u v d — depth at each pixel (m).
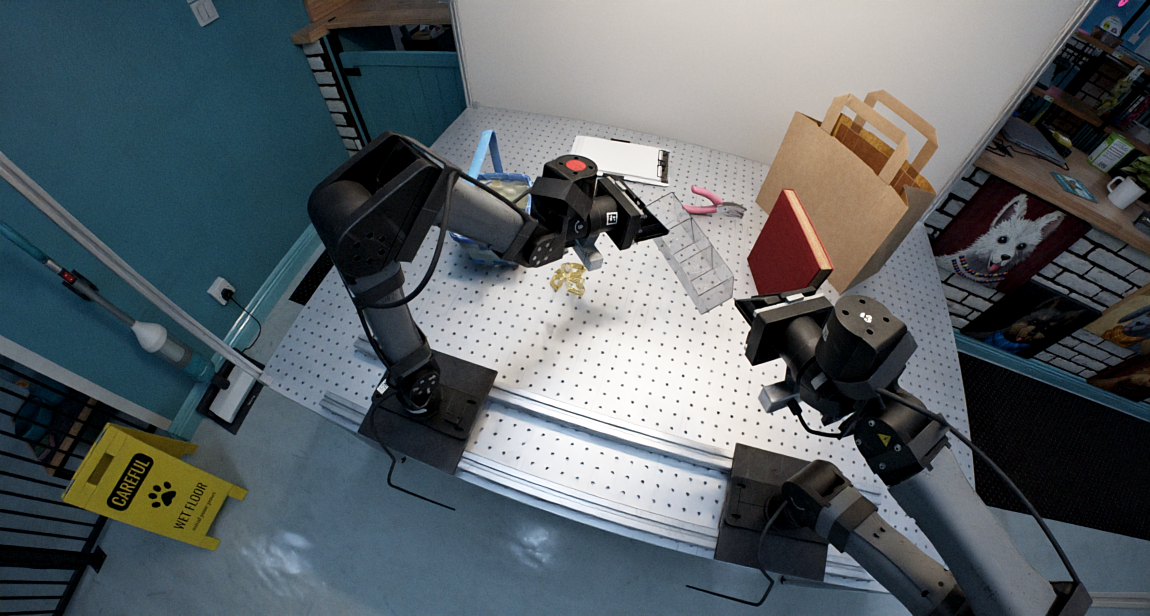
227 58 1.082
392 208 0.312
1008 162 0.861
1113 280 0.913
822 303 0.414
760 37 0.760
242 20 1.068
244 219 1.419
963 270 1.220
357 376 0.702
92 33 0.640
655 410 0.674
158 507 0.942
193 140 1.082
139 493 0.889
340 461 1.333
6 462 1.164
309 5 1.285
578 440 0.648
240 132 1.262
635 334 0.750
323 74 1.482
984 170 0.922
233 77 1.138
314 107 1.578
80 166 0.740
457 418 0.611
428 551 1.188
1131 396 1.215
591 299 0.791
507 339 0.745
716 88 0.908
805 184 0.783
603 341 0.743
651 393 0.691
